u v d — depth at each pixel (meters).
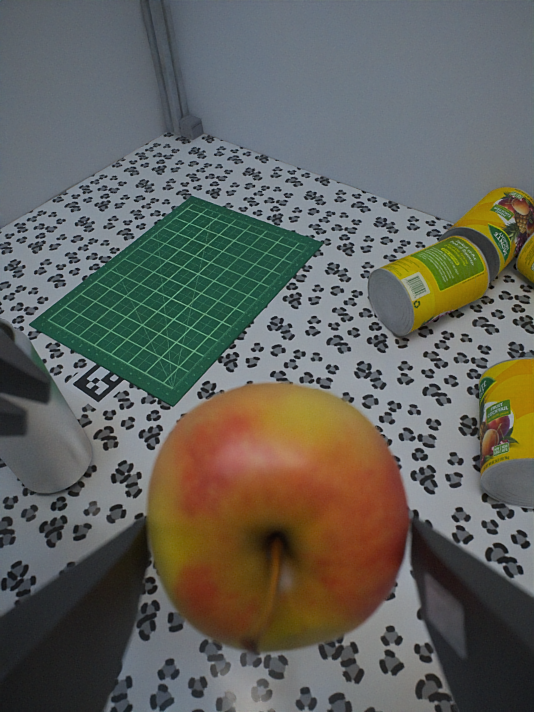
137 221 0.745
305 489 0.102
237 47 0.746
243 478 0.102
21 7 0.647
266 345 0.582
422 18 0.571
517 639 0.076
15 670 0.070
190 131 0.875
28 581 0.430
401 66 0.617
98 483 0.483
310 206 0.747
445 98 0.609
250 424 0.107
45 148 0.750
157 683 0.379
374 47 0.623
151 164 0.844
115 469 0.492
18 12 0.647
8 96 0.680
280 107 0.765
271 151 0.829
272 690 0.372
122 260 0.686
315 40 0.665
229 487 0.102
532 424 0.414
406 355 0.562
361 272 0.651
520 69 0.543
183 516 0.104
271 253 0.680
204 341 0.586
